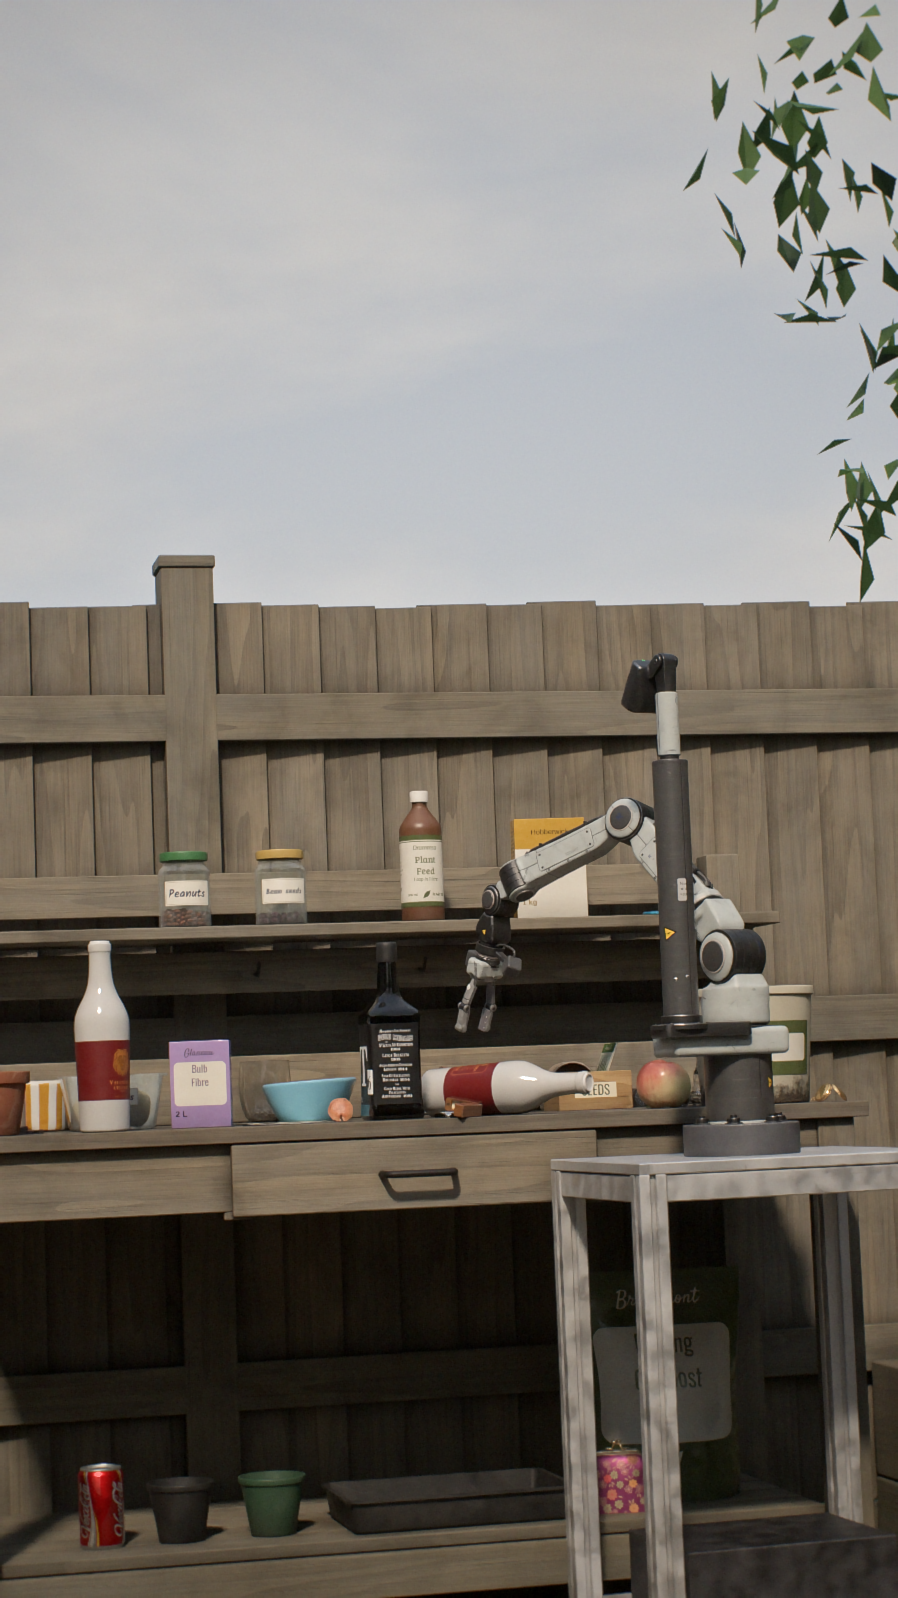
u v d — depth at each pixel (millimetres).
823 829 5186
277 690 4995
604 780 5108
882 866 5203
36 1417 4754
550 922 4792
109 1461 4794
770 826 5165
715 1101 4187
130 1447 4811
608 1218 5021
